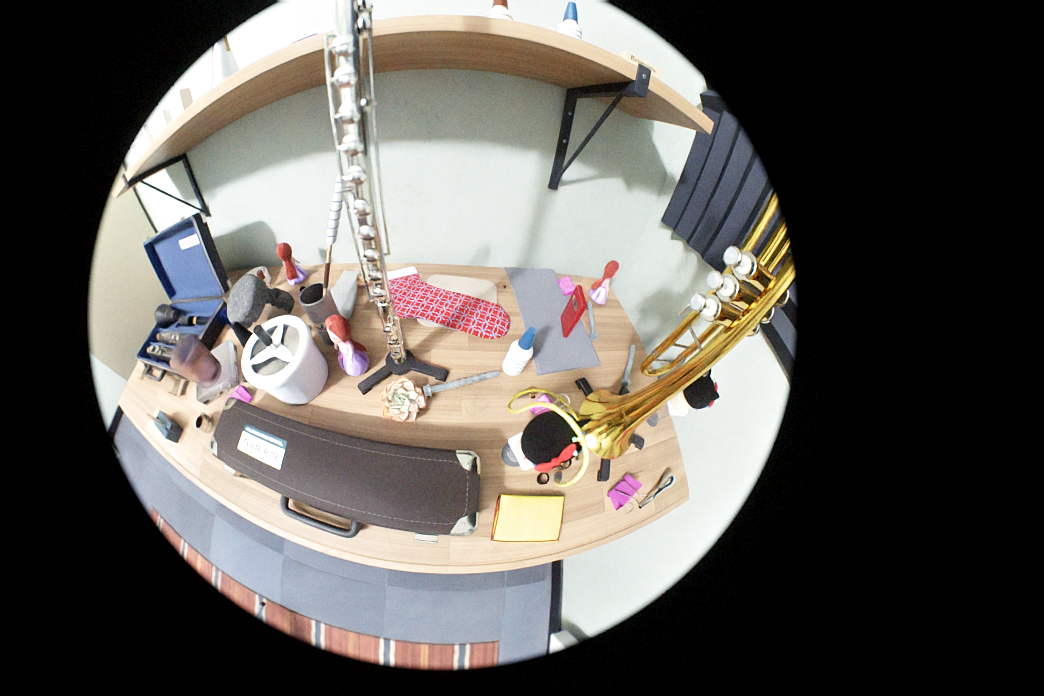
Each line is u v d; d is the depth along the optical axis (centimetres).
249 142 28.7
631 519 16.8
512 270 53.8
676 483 18.1
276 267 55.4
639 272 45.6
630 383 33.0
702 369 12.3
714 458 15.8
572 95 22.2
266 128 27.5
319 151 34.2
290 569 41.6
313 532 17.4
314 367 29.4
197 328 35.9
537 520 19.1
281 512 18.3
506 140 33.1
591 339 39.3
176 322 38.2
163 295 46.4
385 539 18.4
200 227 28.7
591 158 32.5
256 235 48.5
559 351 38.1
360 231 17.1
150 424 18.6
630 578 17.7
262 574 34.7
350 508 17.2
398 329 28.1
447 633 29.2
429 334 40.7
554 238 48.9
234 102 14.3
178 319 35.5
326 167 37.2
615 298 49.3
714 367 21.5
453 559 16.9
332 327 26.9
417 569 15.8
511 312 44.8
